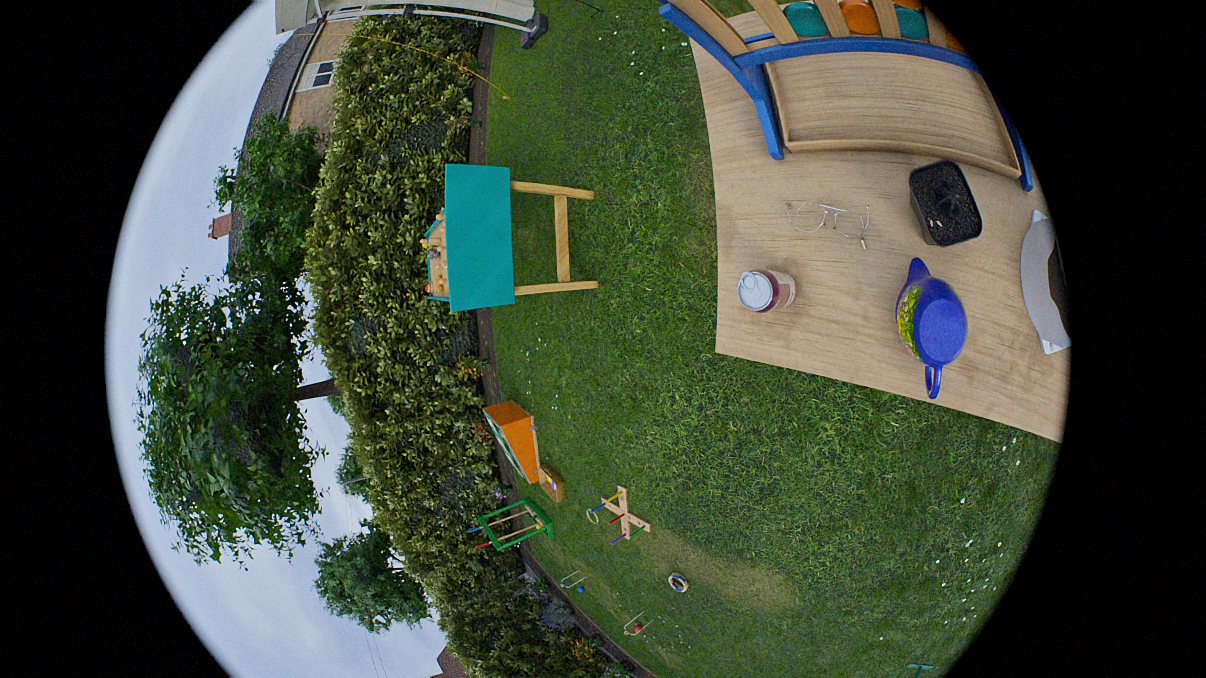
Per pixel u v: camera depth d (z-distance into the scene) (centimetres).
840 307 31.5
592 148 143.0
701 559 133.5
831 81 20.0
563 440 228.7
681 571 145.7
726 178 40.8
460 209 101.6
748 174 37.6
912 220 19.5
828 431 79.4
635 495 170.4
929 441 46.8
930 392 17.5
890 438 59.9
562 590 334.3
